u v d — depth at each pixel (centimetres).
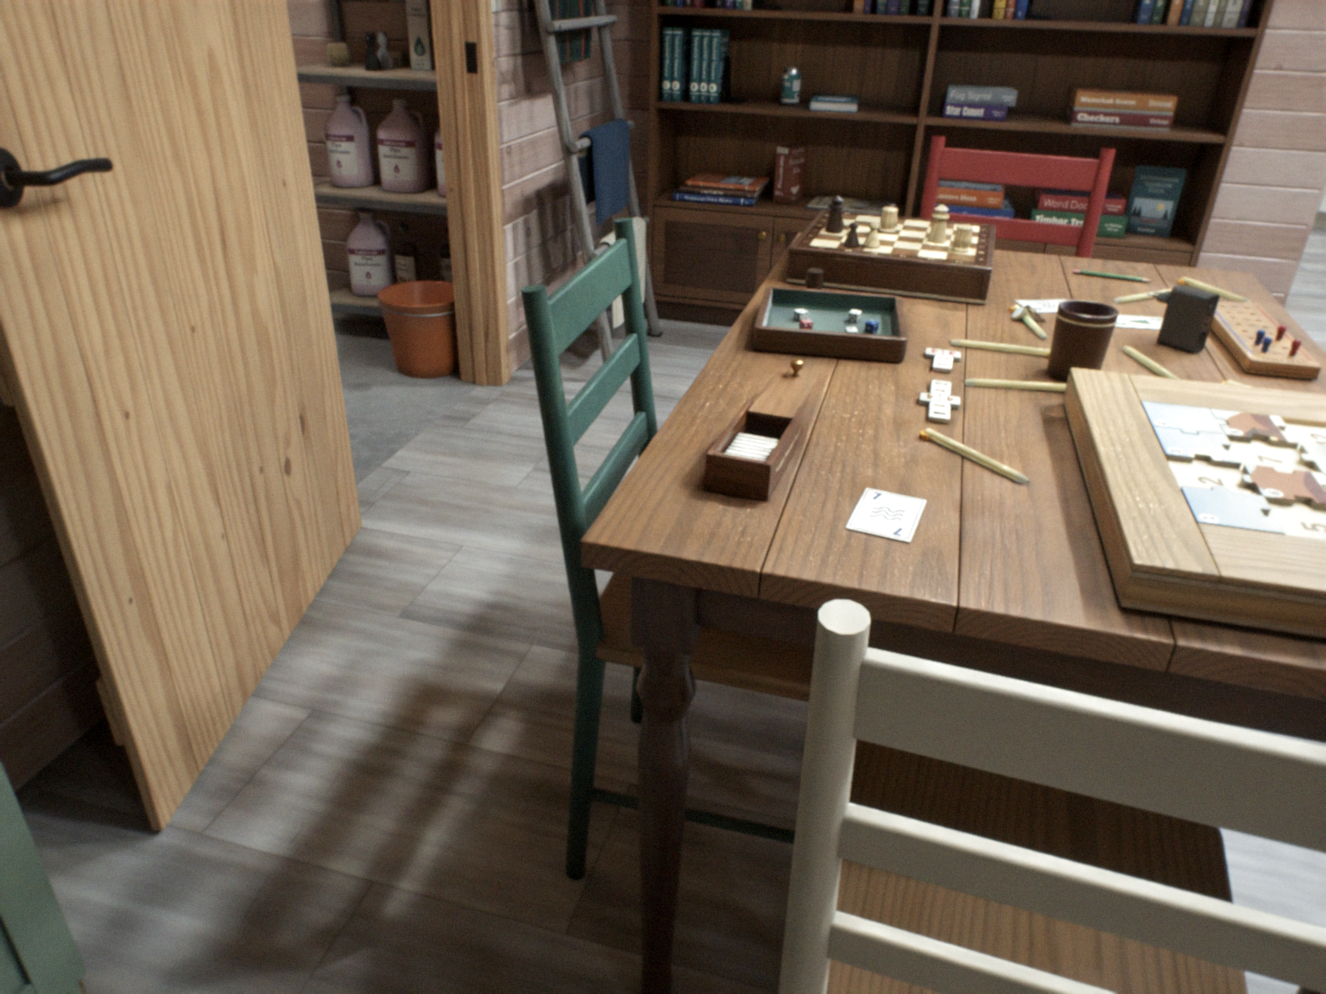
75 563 126.1
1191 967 84.9
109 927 136.1
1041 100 336.4
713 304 370.7
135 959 131.9
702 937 137.1
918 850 59.8
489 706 178.9
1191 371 132.5
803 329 132.8
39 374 116.8
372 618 202.0
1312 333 386.4
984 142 347.4
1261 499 89.4
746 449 100.4
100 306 128.0
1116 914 57.1
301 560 197.8
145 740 143.6
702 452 106.2
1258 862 151.5
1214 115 317.8
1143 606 80.6
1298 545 82.1
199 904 139.8
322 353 203.7
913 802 101.1
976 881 59.6
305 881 143.8
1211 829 98.9
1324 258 495.6
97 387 128.2
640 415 143.7
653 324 360.8
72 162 112.3
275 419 182.6
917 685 52.1
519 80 296.1
